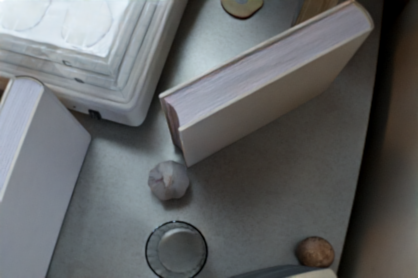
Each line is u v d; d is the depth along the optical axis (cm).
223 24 58.4
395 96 57.1
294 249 49.8
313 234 50.3
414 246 39.1
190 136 38.8
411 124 48.9
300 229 50.5
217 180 52.3
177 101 36.4
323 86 51.5
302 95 49.4
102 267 49.4
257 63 37.3
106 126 54.4
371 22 38.4
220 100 36.5
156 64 49.9
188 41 57.7
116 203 51.6
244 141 53.7
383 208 50.6
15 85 37.0
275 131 54.0
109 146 53.7
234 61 37.4
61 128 43.1
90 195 51.9
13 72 48.3
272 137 53.8
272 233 50.4
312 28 38.3
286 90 42.4
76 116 54.8
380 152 57.6
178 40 57.8
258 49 37.7
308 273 32.5
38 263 45.4
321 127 54.1
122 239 50.4
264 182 52.2
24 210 38.7
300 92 47.2
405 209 44.1
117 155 53.3
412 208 42.3
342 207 51.1
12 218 36.4
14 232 37.5
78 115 54.9
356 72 56.3
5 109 36.3
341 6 38.7
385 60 65.6
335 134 53.8
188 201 51.6
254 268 49.3
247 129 50.4
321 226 50.5
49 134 40.4
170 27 51.4
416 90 49.7
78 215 51.2
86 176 52.6
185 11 59.1
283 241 50.1
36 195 40.8
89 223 50.9
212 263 49.5
